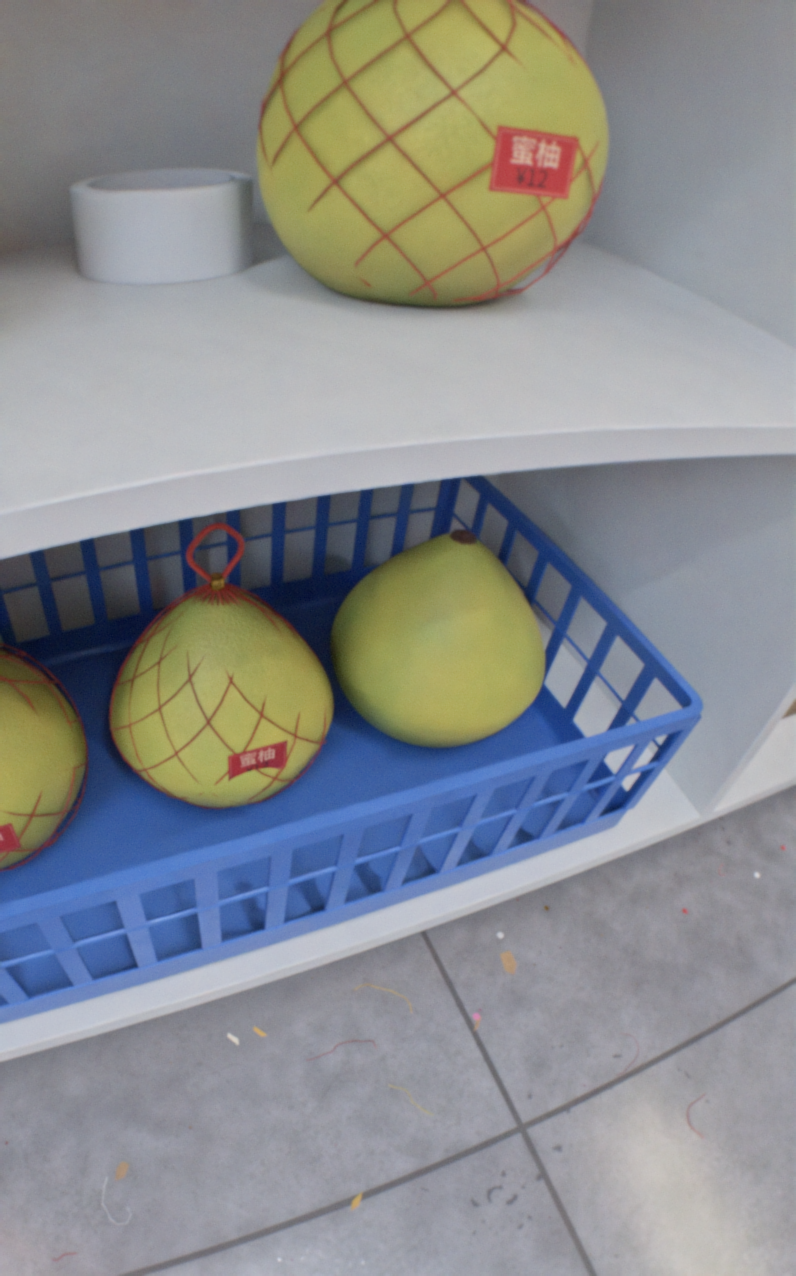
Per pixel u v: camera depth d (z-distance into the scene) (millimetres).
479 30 198
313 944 496
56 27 305
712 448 266
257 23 332
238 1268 451
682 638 531
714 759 532
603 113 230
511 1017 561
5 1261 447
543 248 279
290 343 282
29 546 211
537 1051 543
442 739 536
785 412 277
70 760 470
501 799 568
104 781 575
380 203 252
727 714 507
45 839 495
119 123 365
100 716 616
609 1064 534
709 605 495
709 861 648
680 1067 530
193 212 314
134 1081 530
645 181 396
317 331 292
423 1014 564
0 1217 466
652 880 636
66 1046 545
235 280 345
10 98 331
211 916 426
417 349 282
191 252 330
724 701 506
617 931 605
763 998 562
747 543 443
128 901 380
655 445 257
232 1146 502
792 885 631
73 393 250
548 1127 507
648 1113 509
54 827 491
